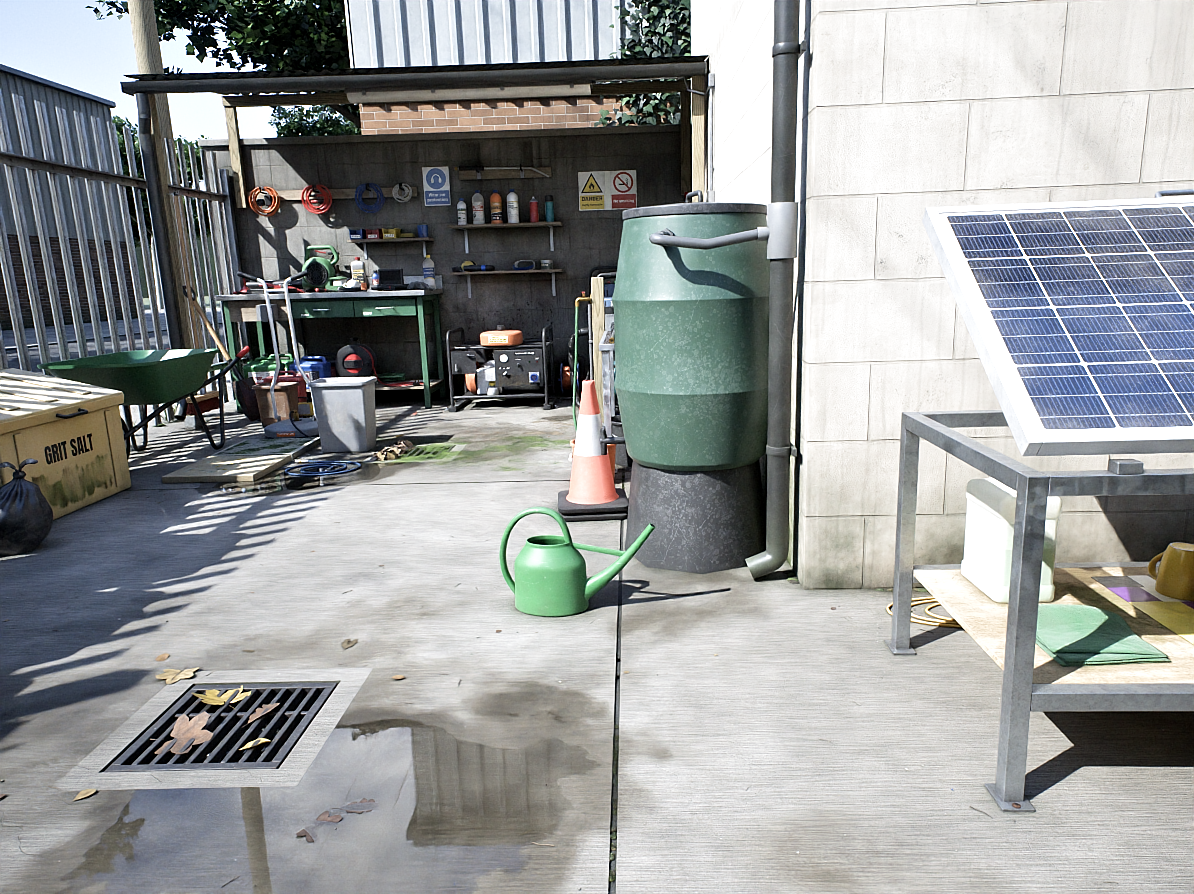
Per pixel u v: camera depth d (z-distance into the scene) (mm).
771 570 2526
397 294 5878
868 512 2412
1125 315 1525
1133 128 2173
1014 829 1415
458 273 6171
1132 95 2157
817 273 2273
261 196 6329
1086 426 1355
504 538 2371
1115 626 1631
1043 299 1564
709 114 4947
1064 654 1546
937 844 1382
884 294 2280
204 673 2065
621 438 2781
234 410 6289
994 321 1530
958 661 2006
